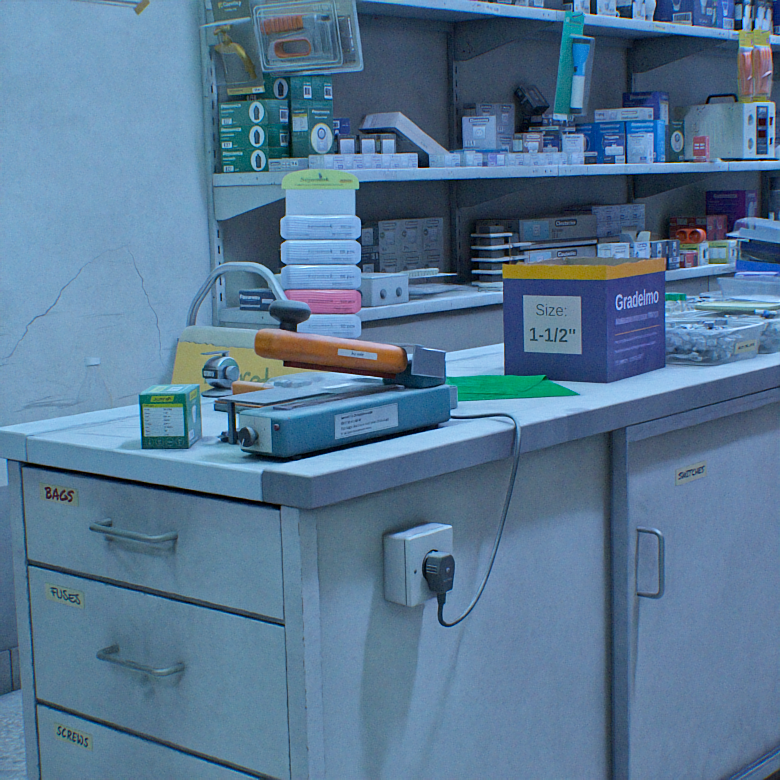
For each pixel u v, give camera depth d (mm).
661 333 2577
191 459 1852
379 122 4037
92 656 2022
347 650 1819
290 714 1777
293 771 1786
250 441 1810
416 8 4070
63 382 3500
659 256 4775
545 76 4859
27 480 2069
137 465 1898
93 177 3524
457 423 2066
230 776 1866
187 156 3737
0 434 2086
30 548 2085
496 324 4148
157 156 3665
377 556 1849
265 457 1851
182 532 1868
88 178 3513
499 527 1946
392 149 3892
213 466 1805
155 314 3696
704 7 4877
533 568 2105
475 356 2800
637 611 2294
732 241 5119
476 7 3954
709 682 2485
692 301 3190
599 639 2249
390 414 1944
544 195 4901
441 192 4500
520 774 2117
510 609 2070
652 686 2345
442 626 1957
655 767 2370
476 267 4655
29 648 2113
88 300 3538
